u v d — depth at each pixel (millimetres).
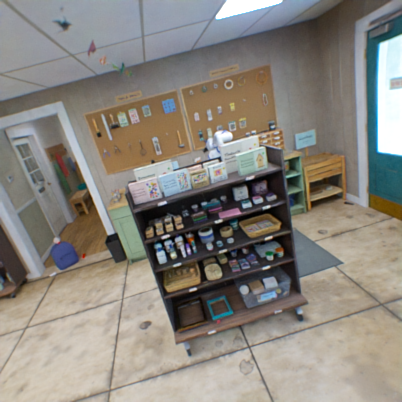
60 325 2983
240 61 3616
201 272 2286
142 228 2015
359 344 1937
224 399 1823
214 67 3596
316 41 3662
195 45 3281
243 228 2169
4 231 3929
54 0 1329
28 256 4084
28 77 2614
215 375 1999
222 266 2291
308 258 2966
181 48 3236
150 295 3065
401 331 1952
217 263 2350
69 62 2488
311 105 3941
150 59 3391
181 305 2462
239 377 1939
